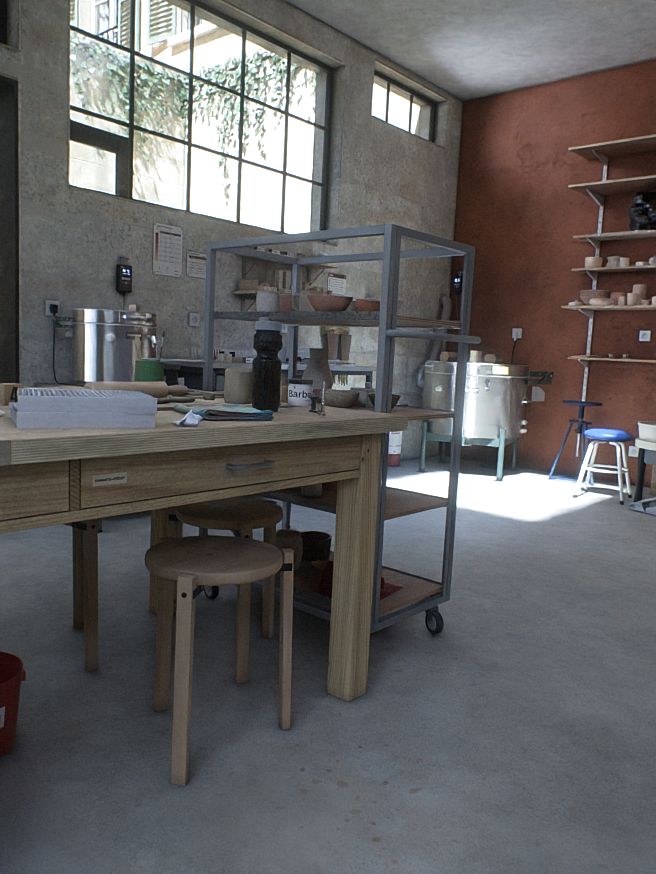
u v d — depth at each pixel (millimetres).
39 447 1156
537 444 6244
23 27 3558
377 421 1826
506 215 6309
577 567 3340
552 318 6090
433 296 6537
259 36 4823
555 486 5497
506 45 5325
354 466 1848
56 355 3888
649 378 5600
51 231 3783
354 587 1905
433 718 1882
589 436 5018
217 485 1507
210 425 1457
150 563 1591
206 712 1857
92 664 2059
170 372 2347
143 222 4191
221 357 4010
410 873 1315
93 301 4011
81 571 2326
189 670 1519
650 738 1834
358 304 2239
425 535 3801
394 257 2012
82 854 1322
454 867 1335
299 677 2081
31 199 3686
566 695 2049
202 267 4541
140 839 1370
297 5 4860
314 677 2086
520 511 4523
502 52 5449
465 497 4892
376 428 1826
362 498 1883
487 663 2239
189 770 1600
